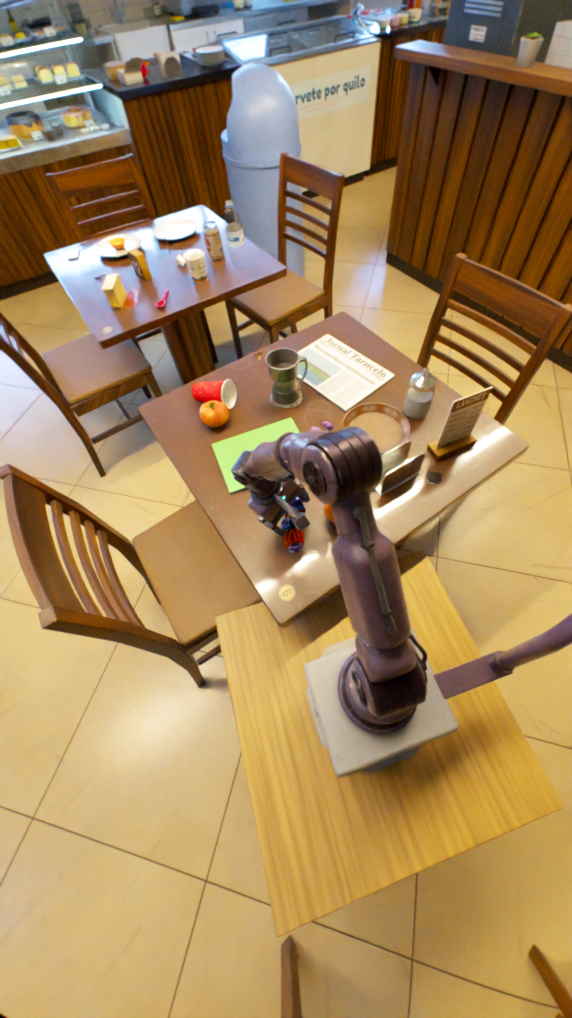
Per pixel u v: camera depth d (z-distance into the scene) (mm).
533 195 1886
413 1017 961
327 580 798
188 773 1249
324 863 643
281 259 2068
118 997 1001
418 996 980
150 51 3793
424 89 2088
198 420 1064
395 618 424
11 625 1542
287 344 1229
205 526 1216
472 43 1875
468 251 2301
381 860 642
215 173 3052
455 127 2046
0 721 1358
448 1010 964
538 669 1367
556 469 1829
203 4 3864
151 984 1011
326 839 659
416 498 896
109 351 1731
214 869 1123
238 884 1104
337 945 1033
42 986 1015
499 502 1746
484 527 1681
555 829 1137
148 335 2195
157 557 1166
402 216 2571
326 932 1046
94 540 992
